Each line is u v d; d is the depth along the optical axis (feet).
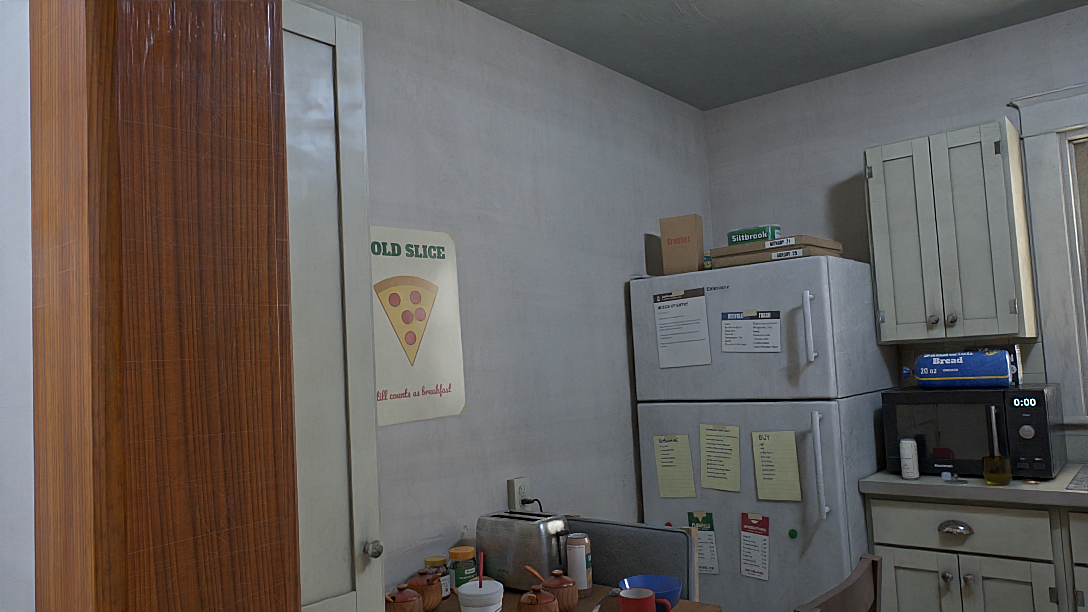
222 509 1.903
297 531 2.080
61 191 1.853
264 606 1.966
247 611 1.930
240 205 2.008
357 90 5.123
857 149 10.692
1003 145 8.697
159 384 1.812
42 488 1.903
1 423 2.309
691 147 11.796
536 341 8.609
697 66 10.307
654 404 9.646
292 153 4.732
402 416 7.055
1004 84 9.565
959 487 7.944
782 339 8.592
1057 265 9.130
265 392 2.018
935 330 9.057
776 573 8.593
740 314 8.908
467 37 8.160
